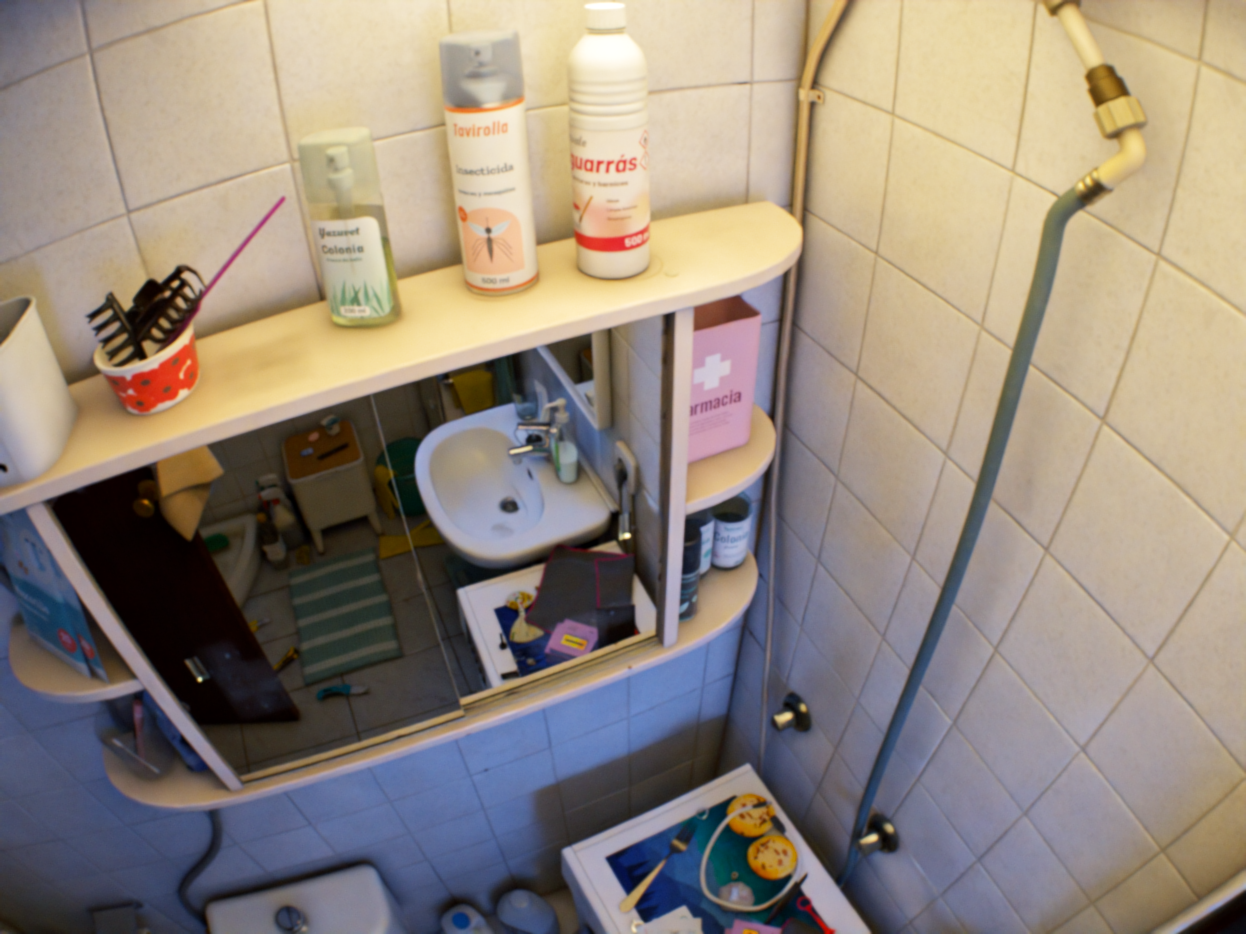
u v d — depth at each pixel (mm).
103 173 526
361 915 1230
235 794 814
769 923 1086
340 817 1218
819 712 1156
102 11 445
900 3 584
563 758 1375
